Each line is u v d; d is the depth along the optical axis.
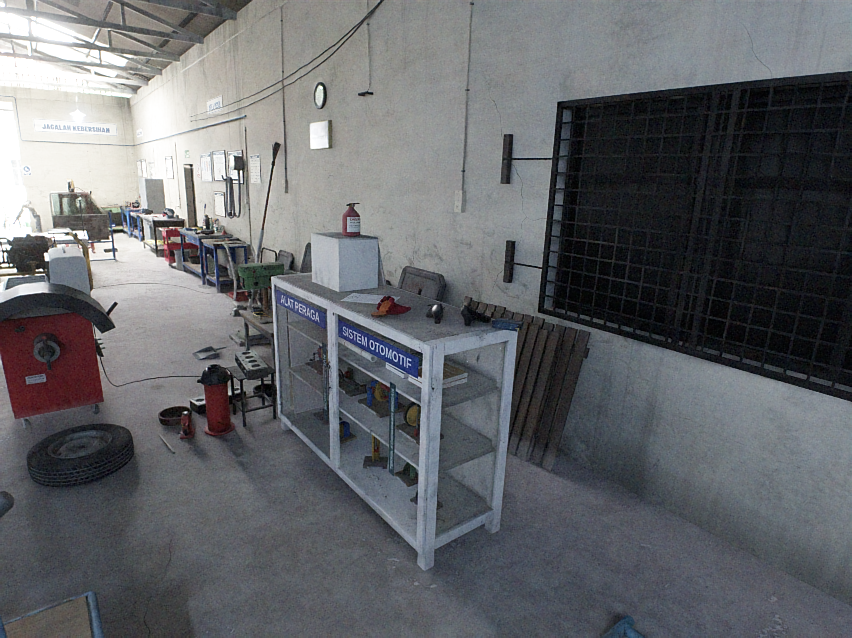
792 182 2.304
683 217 2.735
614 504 2.995
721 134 2.406
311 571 2.392
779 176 2.236
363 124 4.973
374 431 2.713
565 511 2.917
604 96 2.868
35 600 2.128
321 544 2.577
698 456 2.752
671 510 2.924
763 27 2.217
